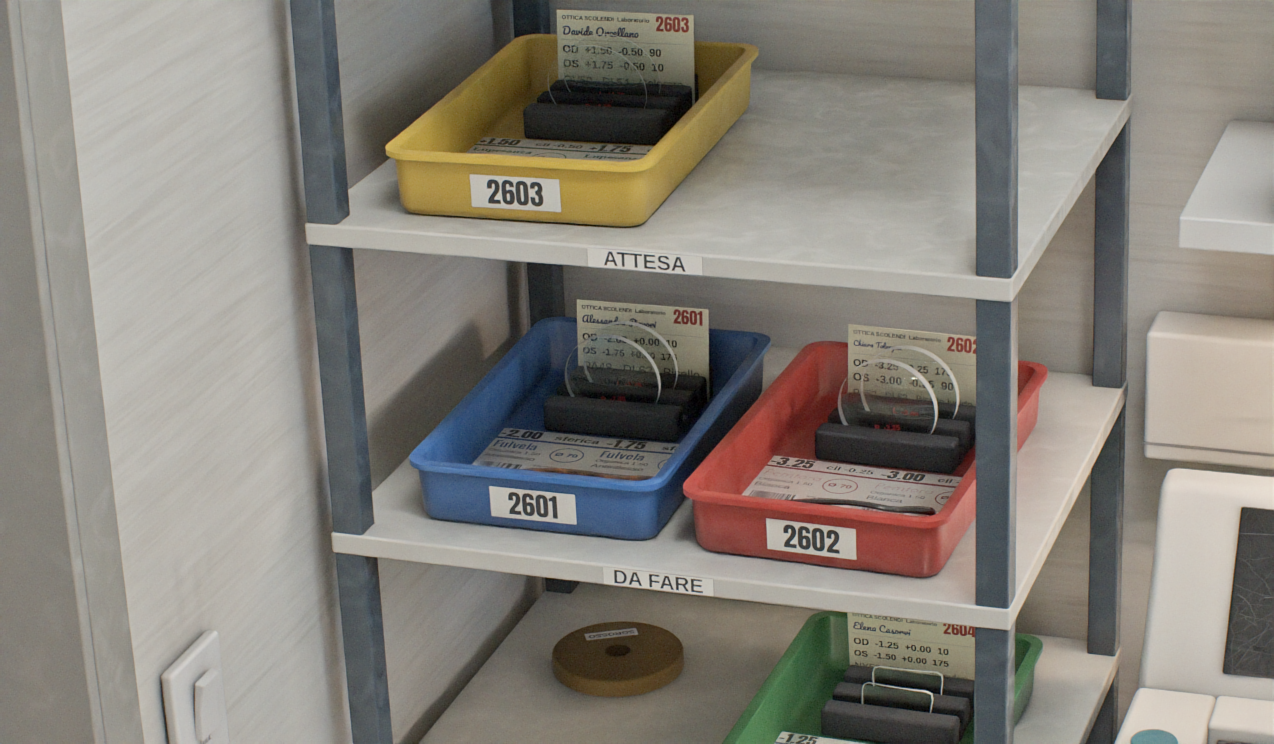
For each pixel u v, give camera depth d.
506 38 2.334
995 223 1.824
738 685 2.306
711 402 2.237
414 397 2.228
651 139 2.084
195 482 1.906
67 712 1.784
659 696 2.295
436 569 2.297
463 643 2.362
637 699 2.292
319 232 1.980
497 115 2.145
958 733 2.194
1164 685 2.116
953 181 2.006
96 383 1.749
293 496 2.045
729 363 2.255
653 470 2.124
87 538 1.754
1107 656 2.323
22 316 1.689
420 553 2.046
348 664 2.101
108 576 1.783
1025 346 2.297
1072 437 2.161
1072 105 2.151
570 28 2.159
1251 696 2.096
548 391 2.269
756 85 2.223
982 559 1.910
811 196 1.989
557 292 2.372
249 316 1.958
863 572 1.975
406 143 1.988
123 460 1.813
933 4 2.220
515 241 1.935
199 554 1.920
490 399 2.180
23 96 1.641
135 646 1.848
